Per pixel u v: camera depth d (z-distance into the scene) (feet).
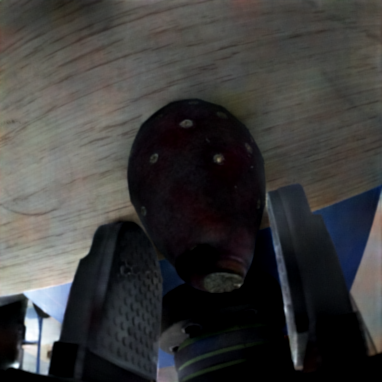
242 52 0.400
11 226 0.532
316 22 0.377
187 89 0.426
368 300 2.833
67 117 0.418
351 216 1.024
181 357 0.973
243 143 0.309
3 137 0.412
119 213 0.556
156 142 0.306
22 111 0.394
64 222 0.548
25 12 0.300
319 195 0.617
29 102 0.388
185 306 1.017
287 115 0.480
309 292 0.186
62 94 0.393
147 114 0.441
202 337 0.975
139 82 0.407
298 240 0.220
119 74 0.393
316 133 0.512
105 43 0.360
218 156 0.279
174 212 0.262
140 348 0.267
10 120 0.397
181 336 1.084
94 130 0.441
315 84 0.448
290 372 0.895
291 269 0.208
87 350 0.203
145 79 0.405
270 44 0.396
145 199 0.293
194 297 1.025
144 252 0.346
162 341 1.095
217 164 0.276
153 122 0.334
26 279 0.647
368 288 2.798
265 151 0.520
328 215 0.990
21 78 0.361
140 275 0.315
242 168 0.287
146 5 0.336
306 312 0.179
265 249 1.043
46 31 0.328
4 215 0.511
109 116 0.432
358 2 0.354
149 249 0.363
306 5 0.358
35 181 0.478
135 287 0.299
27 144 0.431
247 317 0.997
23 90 0.373
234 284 0.254
